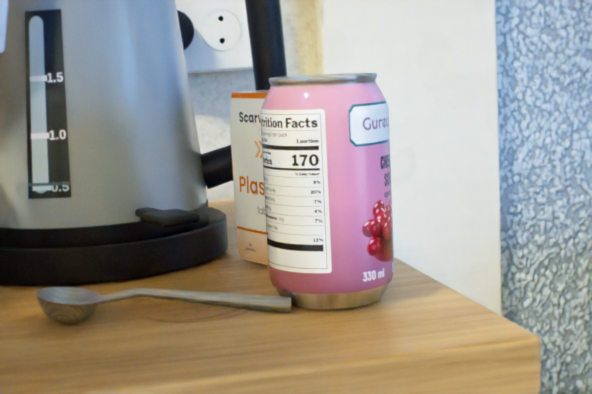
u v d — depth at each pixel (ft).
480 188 3.194
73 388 1.341
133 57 2.013
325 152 1.618
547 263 3.355
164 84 2.070
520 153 3.281
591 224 3.380
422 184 3.146
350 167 1.627
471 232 3.205
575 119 3.316
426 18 3.083
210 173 2.208
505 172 3.278
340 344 1.490
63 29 1.962
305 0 3.061
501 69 3.232
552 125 3.294
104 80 1.982
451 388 1.448
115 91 1.991
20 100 1.980
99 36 1.978
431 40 3.095
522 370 1.472
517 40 3.232
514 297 3.340
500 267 3.247
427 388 1.439
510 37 3.224
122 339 1.570
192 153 2.146
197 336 1.569
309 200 1.634
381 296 1.733
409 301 1.719
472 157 3.174
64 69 1.964
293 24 3.062
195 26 2.896
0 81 2.002
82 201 1.974
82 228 1.977
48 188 1.970
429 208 3.161
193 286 1.910
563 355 3.417
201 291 1.867
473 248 3.214
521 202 3.309
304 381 1.394
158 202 2.042
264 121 1.679
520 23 3.231
